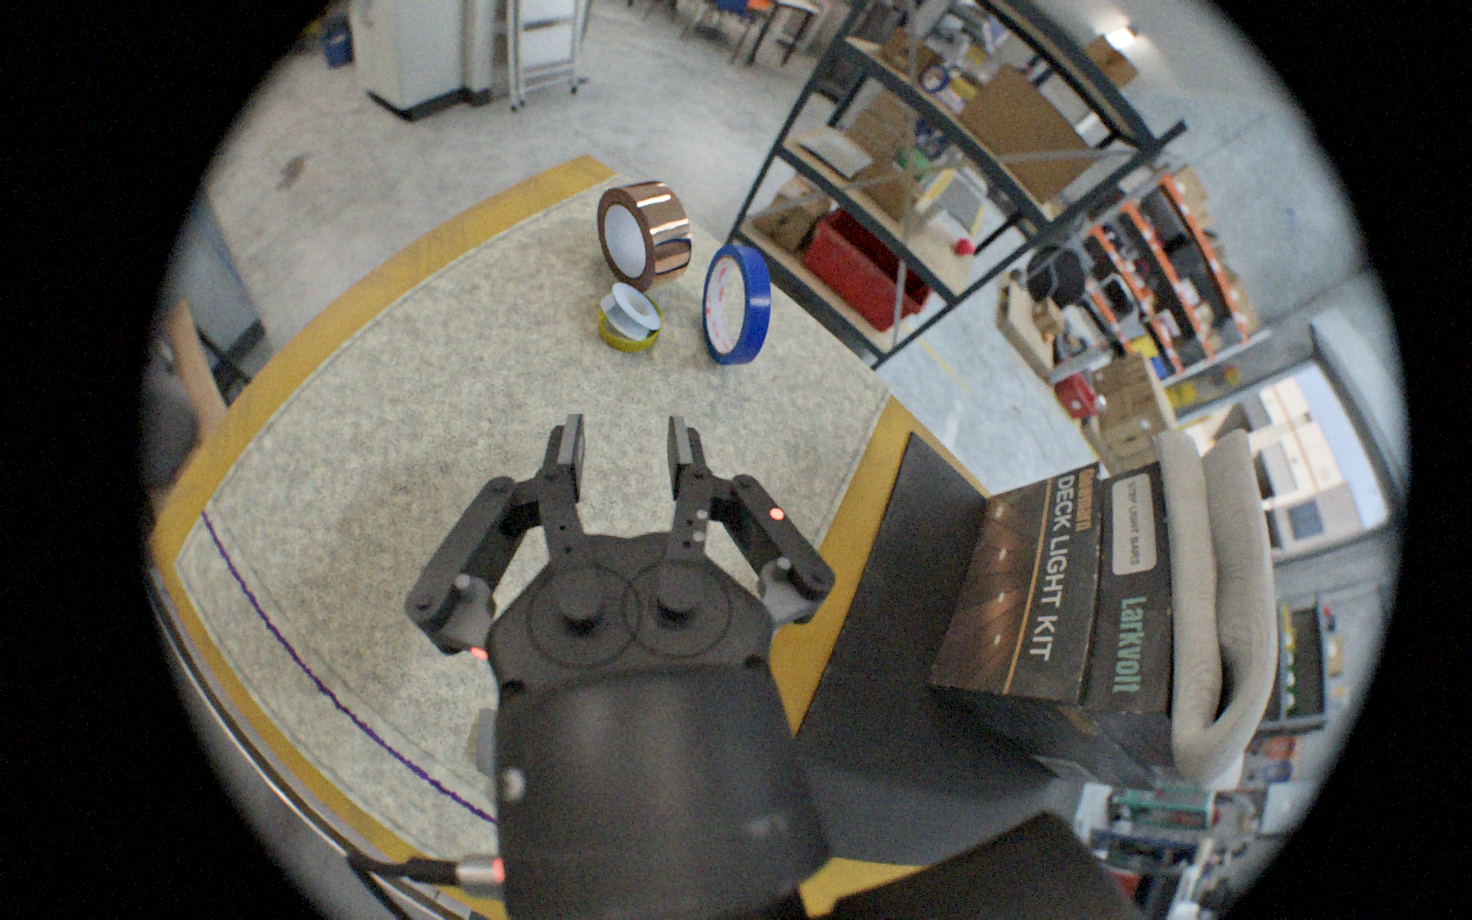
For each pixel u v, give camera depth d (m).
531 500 0.122
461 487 0.214
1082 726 0.218
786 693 0.271
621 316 0.270
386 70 0.760
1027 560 0.327
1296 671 1.202
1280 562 1.925
